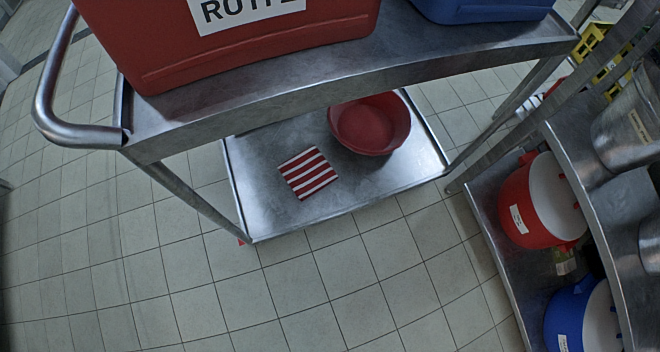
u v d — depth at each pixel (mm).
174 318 900
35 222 1020
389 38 325
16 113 1321
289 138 1018
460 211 1079
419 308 927
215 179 1133
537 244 749
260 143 1009
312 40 299
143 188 1112
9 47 1707
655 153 328
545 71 448
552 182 698
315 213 906
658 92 354
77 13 254
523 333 736
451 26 343
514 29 355
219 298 941
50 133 186
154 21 204
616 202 447
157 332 872
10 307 819
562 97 465
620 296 360
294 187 927
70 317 854
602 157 483
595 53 346
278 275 982
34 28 1779
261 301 942
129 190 1106
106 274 950
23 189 1091
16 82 1459
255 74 297
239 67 302
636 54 416
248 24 250
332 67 301
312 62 304
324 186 942
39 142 1216
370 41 321
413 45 321
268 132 1028
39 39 1673
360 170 968
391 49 316
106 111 1288
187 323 896
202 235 1039
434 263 995
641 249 381
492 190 948
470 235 1037
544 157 747
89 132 211
